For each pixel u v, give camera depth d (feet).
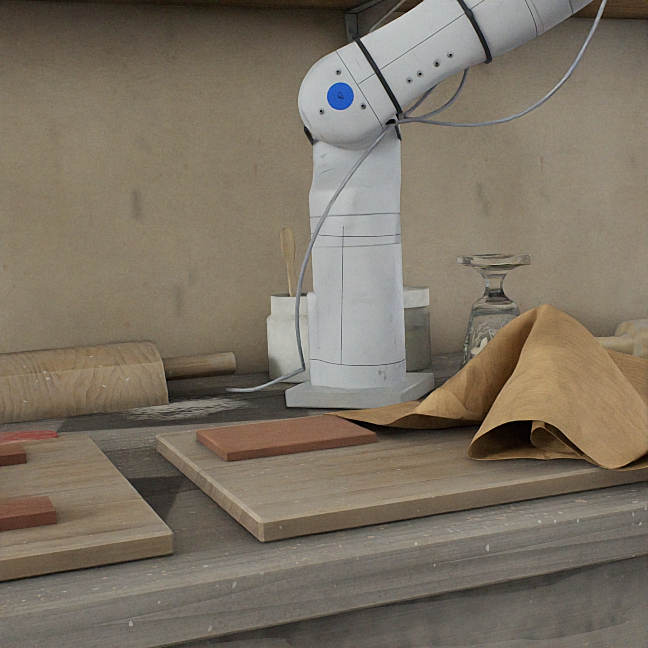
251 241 4.356
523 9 3.194
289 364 4.000
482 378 2.708
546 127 4.826
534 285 4.870
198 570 1.903
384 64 3.263
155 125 4.174
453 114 4.648
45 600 1.785
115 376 3.594
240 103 4.293
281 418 3.316
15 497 2.288
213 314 4.322
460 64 3.269
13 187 3.997
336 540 2.042
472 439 2.660
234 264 4.338
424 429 2.809
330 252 3.415
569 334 2.582
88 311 4.136
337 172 3.521
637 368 2.691
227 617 1.883
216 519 2.224
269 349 4.081
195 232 4.267
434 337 4.702
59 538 1.970
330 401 3.412
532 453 2.457
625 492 2.288
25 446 2.823
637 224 5.052
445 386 2.692
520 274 4.838
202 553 1.999
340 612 1.971
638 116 5.005
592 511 2.163
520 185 4.800
